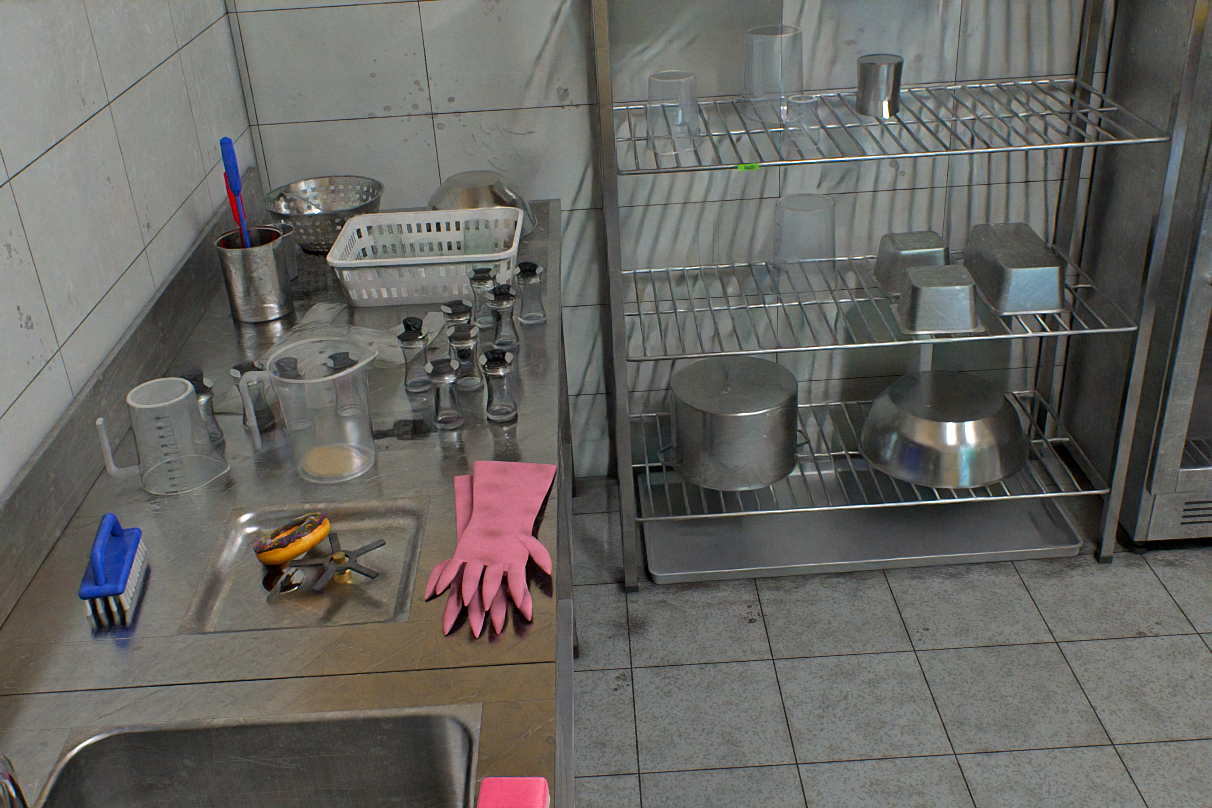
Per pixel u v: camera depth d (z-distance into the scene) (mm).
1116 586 2705
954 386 2879
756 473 2758
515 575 1461
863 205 2897
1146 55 2538
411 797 1370
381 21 2666
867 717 2388
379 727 1321
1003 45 2727
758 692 2468
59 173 1763
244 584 1590
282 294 2271
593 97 2758
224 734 1320
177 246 2242
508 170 2833
